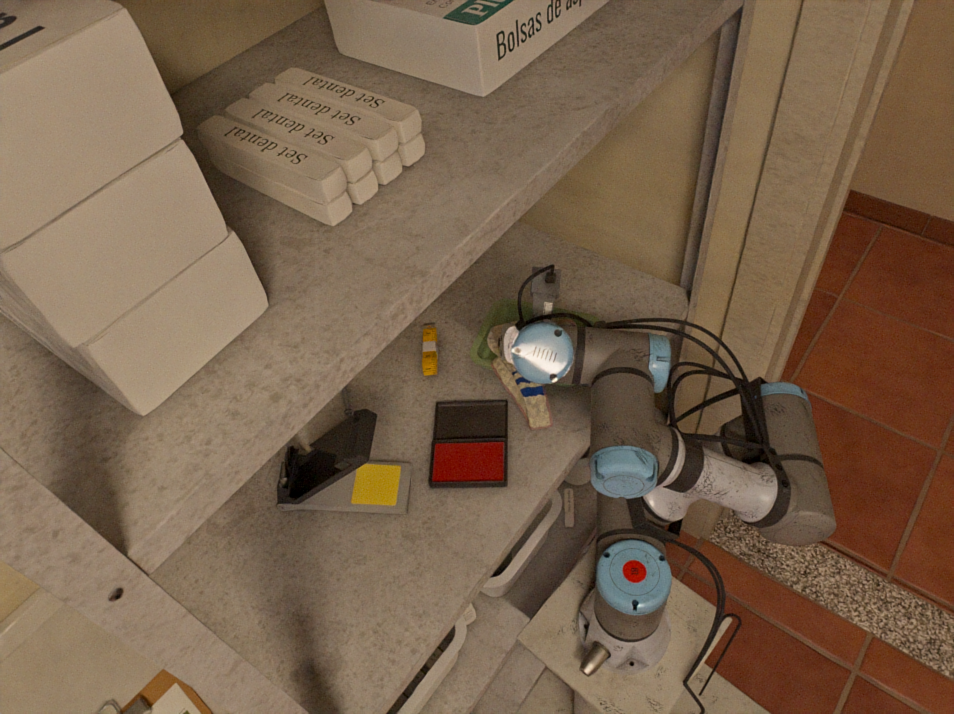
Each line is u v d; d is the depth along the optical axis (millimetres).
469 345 1143
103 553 363
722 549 1756
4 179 318
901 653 1550
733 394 826
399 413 1069
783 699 1518
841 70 817
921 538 1714
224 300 457
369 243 531
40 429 446
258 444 430
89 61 327
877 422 1942
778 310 1134
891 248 2368
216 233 428
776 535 711
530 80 662
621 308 1161
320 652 847
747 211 1046
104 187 362
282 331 480
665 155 1073
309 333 476
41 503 320
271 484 1010
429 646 840
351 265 517
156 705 783
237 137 569
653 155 1087
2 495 302
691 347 1328
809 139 899
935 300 2200
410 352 1147
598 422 670
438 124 628
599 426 666
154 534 391
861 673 1536
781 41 850
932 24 1963
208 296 445
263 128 575
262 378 454
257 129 582
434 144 608
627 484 644
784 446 735
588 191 1227
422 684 1037
